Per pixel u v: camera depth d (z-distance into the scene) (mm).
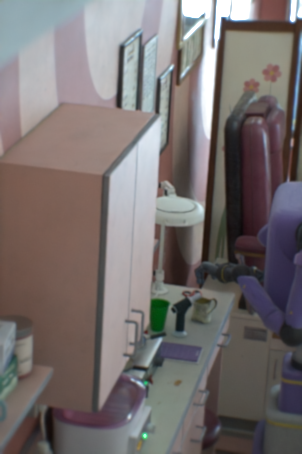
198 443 4884
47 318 3414
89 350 3418
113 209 3337
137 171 3563
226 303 5186
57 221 3321
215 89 6230
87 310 3382
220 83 6223
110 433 3904
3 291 3416
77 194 3286
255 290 4593
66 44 3808
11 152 3376
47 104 3696
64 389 3471
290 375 4846
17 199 3325
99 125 3643
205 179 6614
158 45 5075
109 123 3666
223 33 6143
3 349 3098
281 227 4550
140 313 3857
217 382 5404
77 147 3446
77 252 3336
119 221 3423
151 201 3805
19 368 3263
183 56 5563
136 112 3784
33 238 3350
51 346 3438
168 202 4628
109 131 3595
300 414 4887
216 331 4942
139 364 4401
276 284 4610
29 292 3401
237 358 5812
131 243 3606
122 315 3611
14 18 850
